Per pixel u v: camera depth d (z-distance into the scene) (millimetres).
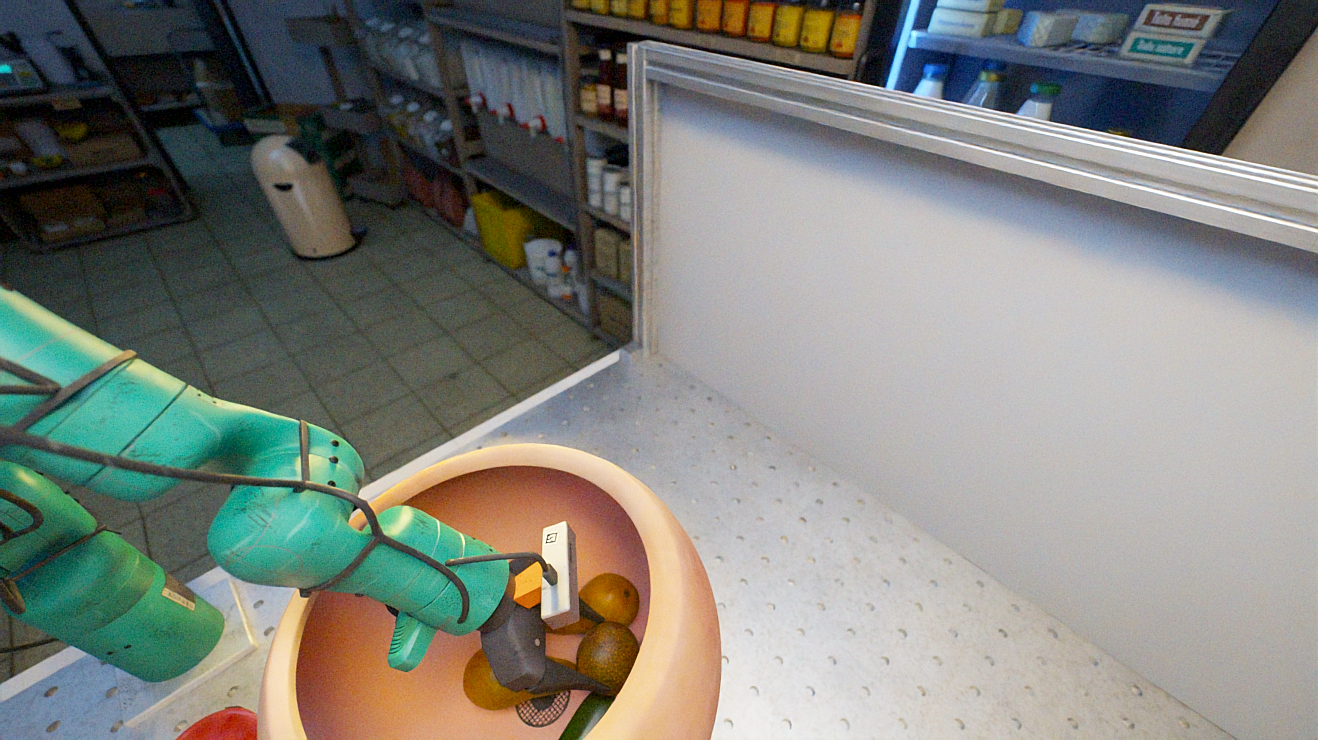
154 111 4903
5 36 2658
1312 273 401
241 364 2221
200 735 480
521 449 517
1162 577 588
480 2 2058
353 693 520
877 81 973
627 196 1784
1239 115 675
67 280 2675
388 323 2489
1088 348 535
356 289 2710
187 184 3594
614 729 340
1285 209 376
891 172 596
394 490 474
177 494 1710
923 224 597
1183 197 405
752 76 623
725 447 937
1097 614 668
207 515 1654
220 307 2540
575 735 537
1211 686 605
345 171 3513
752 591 731
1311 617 504
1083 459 590
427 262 2957
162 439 272
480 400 2105
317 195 2750
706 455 921
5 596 363
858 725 610
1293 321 420
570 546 465
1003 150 483
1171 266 458
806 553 780
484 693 545
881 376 739
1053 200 498
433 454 904
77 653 641
